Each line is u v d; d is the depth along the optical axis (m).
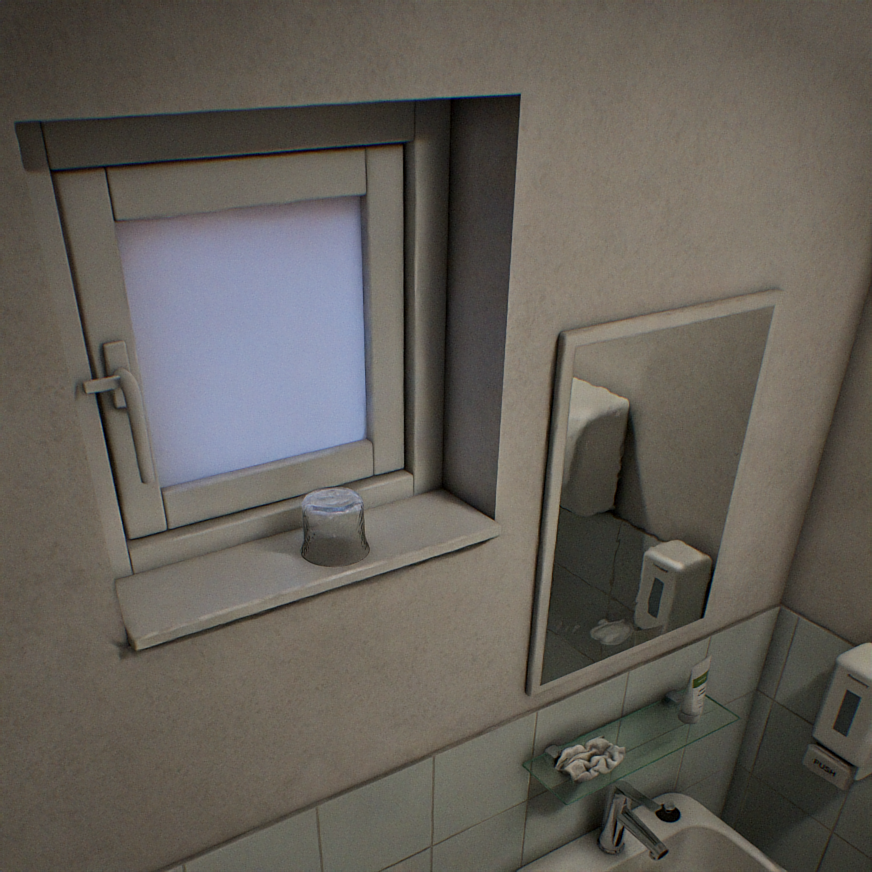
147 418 1.021
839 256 1.311
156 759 1.096
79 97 0.716
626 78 0.974
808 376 1.415
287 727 1.188
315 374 1.125
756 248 1.211
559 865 1.676
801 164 1.178
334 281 1.077
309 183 0.986
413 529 1.177
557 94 0.940
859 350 1.430
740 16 1.013
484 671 1.349
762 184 1.159
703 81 1.030
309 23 0.779
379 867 1.440
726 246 1.180
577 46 0.925
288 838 1.287
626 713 1.608
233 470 1.130
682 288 1.175
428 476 1.259
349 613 1.146
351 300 1.101
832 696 1.564
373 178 1.021
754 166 1.136
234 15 0.745
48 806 1.044
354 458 1.199
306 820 1.288
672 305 1.181
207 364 1.044
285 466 1.148
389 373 1.162
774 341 1.328
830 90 1.141
